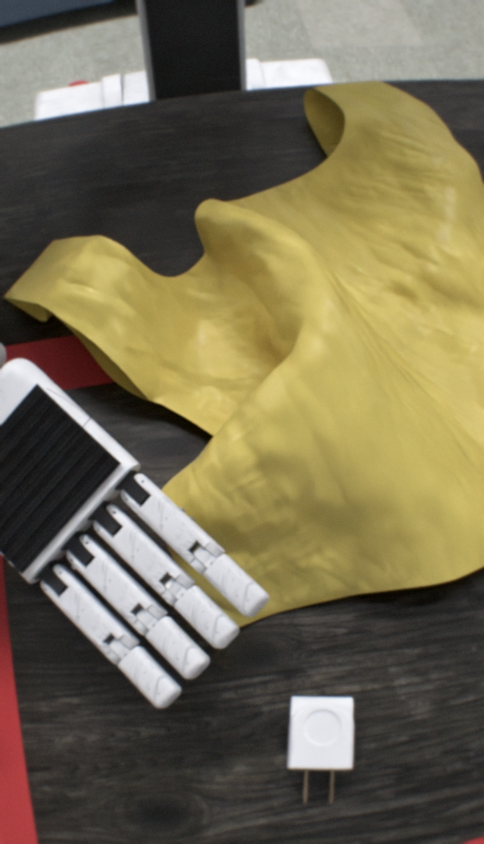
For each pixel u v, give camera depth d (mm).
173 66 785
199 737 385
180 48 767
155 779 375
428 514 390
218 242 487
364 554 398
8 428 369
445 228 500
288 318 420
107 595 364
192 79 803
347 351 392
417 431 399
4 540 364
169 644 351
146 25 742
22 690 395
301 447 382
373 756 379
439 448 405
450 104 588
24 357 485
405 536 391
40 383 377
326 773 375
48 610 415
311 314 401
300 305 411
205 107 585
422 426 404
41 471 366
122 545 367
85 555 372
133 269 460
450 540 392
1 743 382
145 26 743
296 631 409
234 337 486
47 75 1813
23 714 389
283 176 549
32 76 1814
